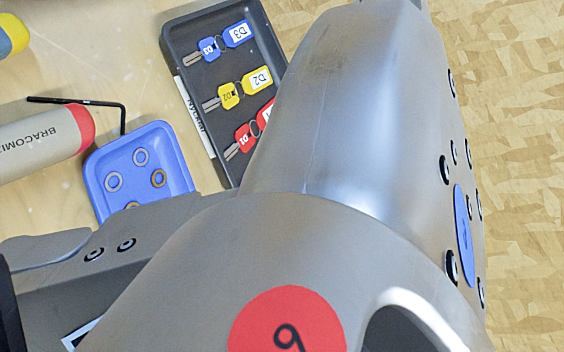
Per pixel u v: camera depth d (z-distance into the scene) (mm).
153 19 438
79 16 381
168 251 69
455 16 481
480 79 485
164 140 394
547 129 470
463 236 98
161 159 391
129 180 365
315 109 96
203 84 456
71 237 112
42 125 303
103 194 346
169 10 458
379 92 94
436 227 84
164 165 392
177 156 393
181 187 393
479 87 487
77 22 378
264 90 527
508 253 515
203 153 432
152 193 376
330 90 98
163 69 428
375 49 105
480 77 485
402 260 65
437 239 83
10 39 310
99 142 359
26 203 311
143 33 424
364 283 59
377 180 81
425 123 95
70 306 98
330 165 84
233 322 52
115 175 356
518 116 478
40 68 344
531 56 461
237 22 529
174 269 62
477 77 486
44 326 99
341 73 101
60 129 309
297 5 553
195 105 417
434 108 102
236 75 498
